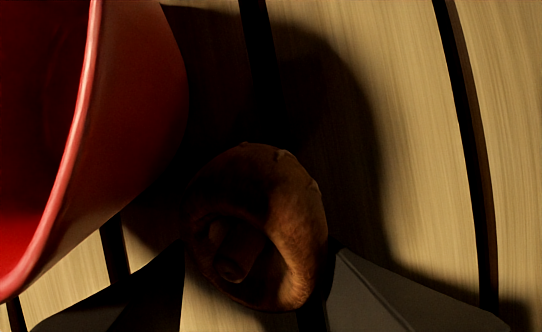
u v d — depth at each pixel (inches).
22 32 4.86
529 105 5.43
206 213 4.13
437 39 5.58
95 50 2.19
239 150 4.15
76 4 5.46
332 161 5.76
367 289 3.33
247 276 5.08
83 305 2.95
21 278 2.28
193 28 5.95
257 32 33.42
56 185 2.22
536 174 5.44
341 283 4.13
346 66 5.72
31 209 4.50
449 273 5.63
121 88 2.62
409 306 2.89
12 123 5.06
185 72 5.62
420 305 2.89
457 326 2.47
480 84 5.53
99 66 2.22
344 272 4.01
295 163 4.30
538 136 5.42
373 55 5.68
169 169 6.03
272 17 5.81
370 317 3.26
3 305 6.43
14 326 6.47
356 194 5.74
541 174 5.43
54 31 5.57
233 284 5.12
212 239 4.88
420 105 5.63
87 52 2.18
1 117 4.79
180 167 6.01
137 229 6.09
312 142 5.79
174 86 4.46
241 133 5.88
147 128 3.53
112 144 2.70
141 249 6.09
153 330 3.55
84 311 2.84
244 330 5.96
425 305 2.89
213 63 5.93
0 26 4.49
